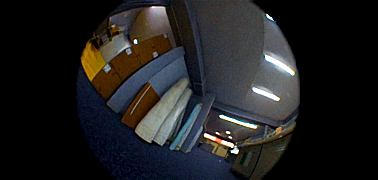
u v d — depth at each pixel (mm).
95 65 445
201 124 1900
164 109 1019
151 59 1064
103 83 438
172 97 1236
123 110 789
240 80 1587
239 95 1941
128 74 787
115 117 525
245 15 348
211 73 2046
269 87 994
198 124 1922
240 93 1865
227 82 1922
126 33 1996
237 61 1296
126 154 235
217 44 1289
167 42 1196
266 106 1343
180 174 383
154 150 656
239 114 2166
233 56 1275
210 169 765
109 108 507
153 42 942
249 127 2671
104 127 225
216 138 6718
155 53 1079
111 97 556
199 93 2603
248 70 1242
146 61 995
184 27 1063
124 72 719
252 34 593
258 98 1468
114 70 555
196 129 1829
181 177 331
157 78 1264
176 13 798
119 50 2297
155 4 372
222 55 1433
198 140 6495
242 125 2954
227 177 418
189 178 347
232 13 488
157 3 368
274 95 935
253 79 1281
